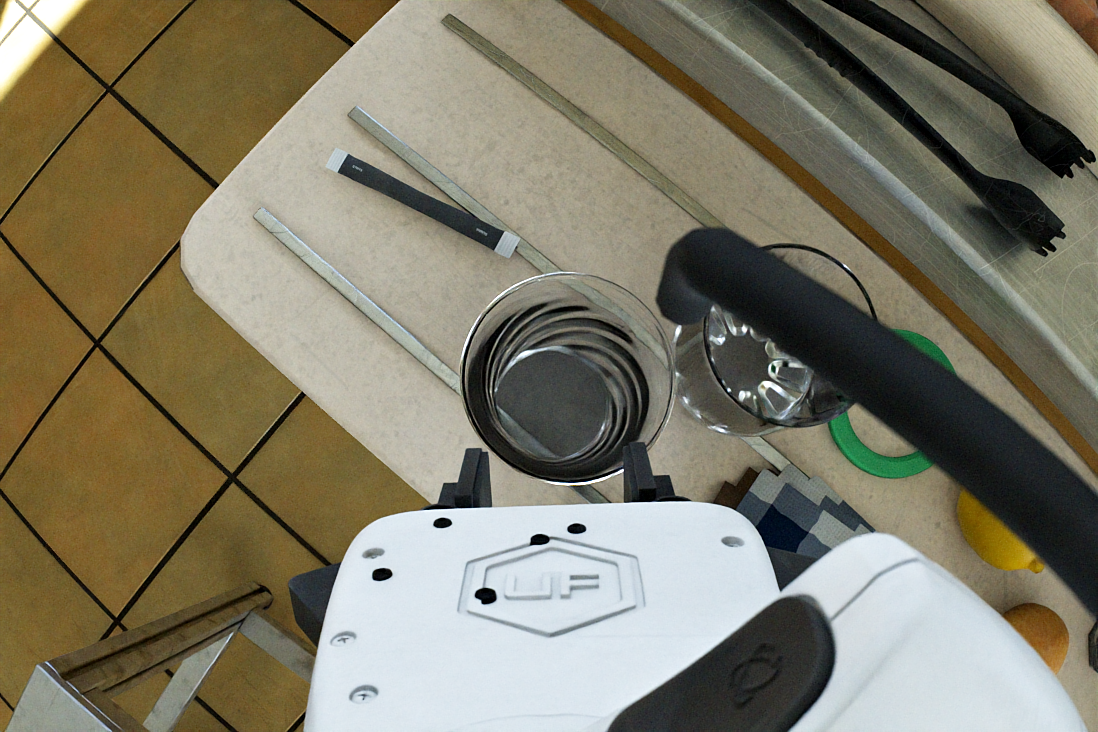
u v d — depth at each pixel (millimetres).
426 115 475
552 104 475
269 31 1363
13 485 1261
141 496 1265
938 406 60
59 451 1270
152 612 1243
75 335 1294
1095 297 408
